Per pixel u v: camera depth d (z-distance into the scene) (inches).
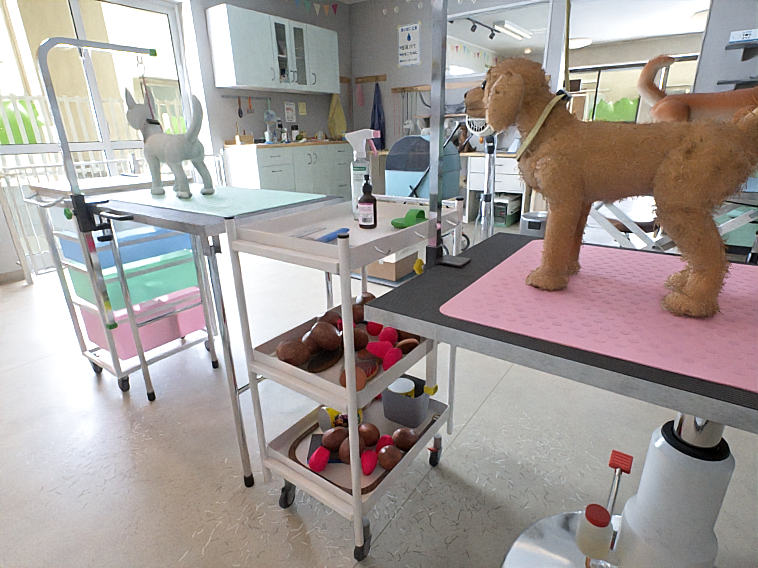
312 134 197.25
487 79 25.82
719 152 19.88
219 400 63.70
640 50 306.23
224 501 46.27
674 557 27.07
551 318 22.48
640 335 20.42
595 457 51.36
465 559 39.55
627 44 309.54
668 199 21.16
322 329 38.07
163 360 75.23
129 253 61.91
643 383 17.20
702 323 21.59
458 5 172.37
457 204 40.49
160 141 50.10
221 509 45.30
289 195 50.54
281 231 39.09
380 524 43.22
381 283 108.68
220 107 157.38
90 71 128.83
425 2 179.71
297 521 43.73
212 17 144.50
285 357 36.35
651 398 17.19
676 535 27.07
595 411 59.60
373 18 195.60
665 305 22.95
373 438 43.01
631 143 22.22
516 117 25.66
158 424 58.72
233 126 163.21
